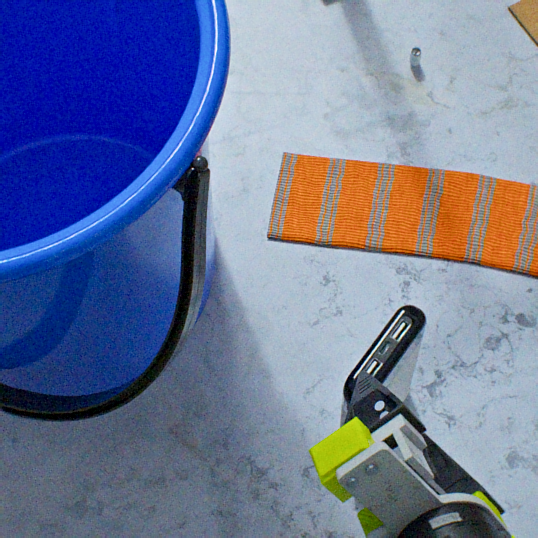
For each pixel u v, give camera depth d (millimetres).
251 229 813
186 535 720
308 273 797
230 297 791
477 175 822
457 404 752
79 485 736
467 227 805
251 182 830
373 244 801
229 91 865
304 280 795
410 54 858
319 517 722
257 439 746
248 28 891
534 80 862
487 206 812
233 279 797
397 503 521
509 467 733
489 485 728
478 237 801
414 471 524
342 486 504
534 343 769
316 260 801
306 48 881
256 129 850
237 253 805
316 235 806
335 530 718
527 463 733
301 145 843
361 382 584
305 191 821
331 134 846
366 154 838
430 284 790
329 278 795
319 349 772
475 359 765
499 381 758
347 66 872
